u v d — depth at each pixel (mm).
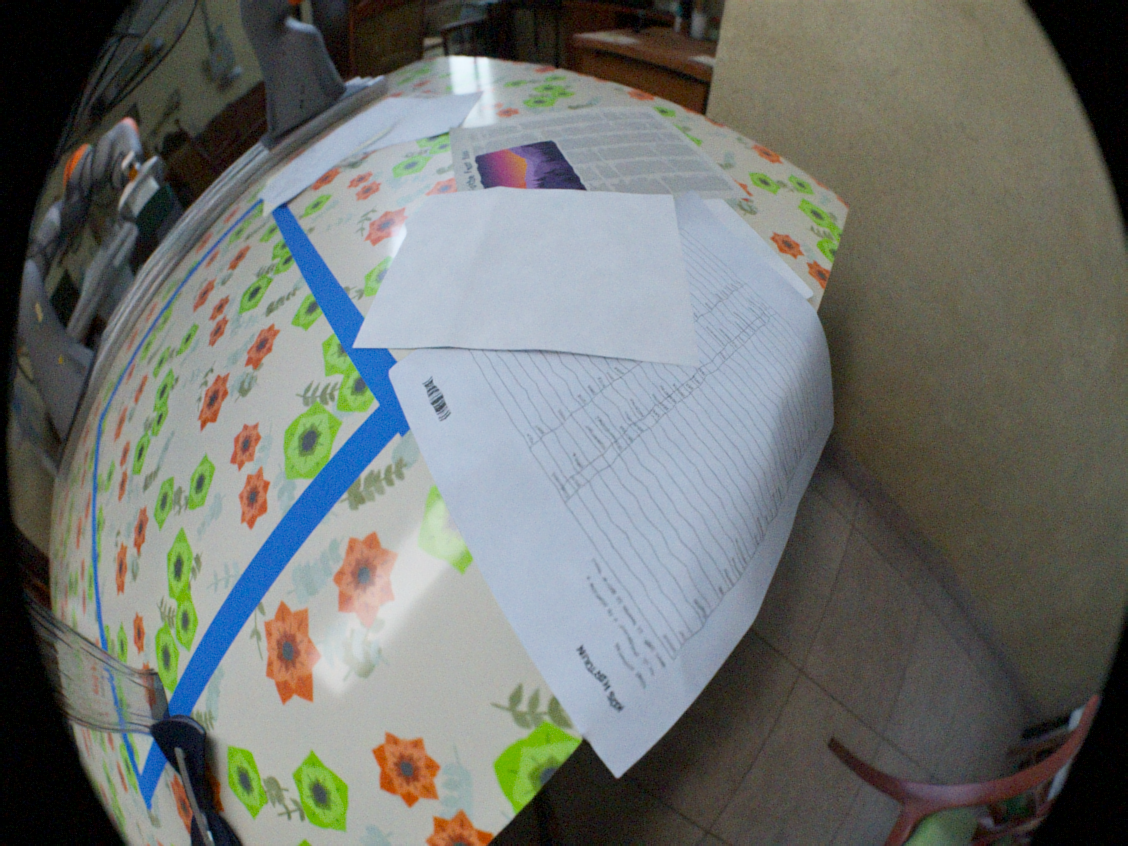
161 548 175
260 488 216
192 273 371
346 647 176
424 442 237
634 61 752
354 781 137
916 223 459
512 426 244
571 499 224
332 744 146
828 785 583
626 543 212
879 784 378
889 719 634
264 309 305
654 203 362
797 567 876
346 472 226
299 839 104
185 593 165
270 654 164
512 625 190
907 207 458
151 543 174
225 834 70
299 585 188
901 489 824
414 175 408
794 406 265
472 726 164
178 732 90
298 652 169
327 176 443
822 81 441
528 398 254
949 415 589
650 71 748
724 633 198
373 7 947
